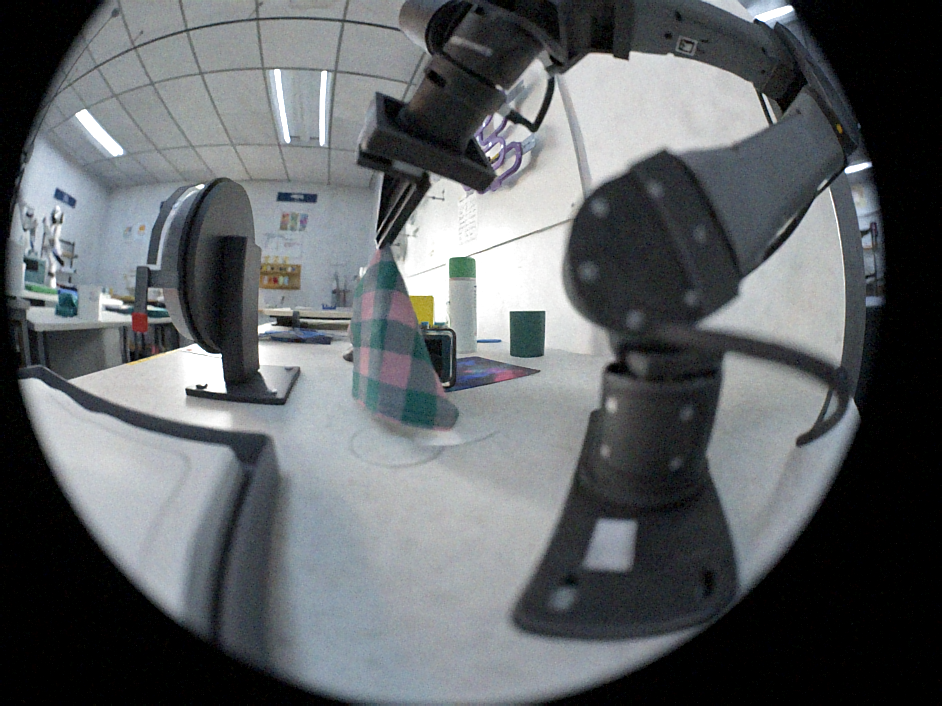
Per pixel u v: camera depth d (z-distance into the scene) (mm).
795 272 124
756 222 55
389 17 1161
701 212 68
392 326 199
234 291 223
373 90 1876
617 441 80
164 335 2399
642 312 77
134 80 703
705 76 200
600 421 96
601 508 69
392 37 1339
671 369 69
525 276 659
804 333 102
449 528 80
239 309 224
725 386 160
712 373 78
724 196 62
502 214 741
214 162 2478
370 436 169
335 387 279
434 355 288
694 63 208
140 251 2287
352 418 199
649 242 78
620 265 81
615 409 86
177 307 166
